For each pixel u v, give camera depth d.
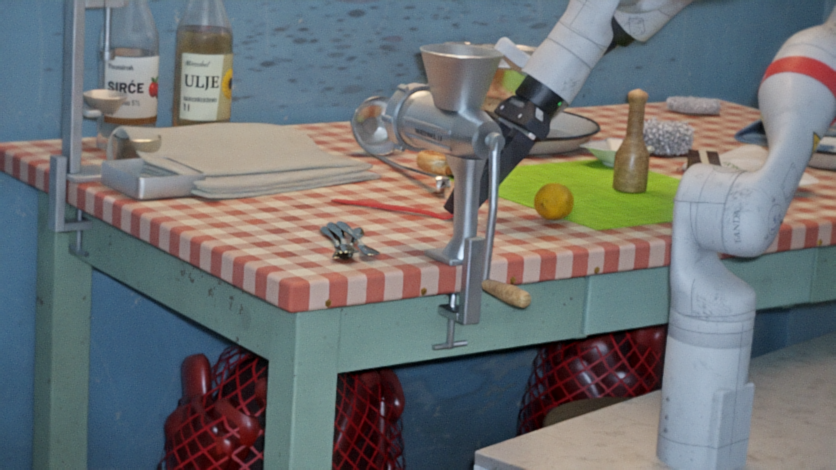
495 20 3.317
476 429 3.503
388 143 2.904
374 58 3.192
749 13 3.656
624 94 3.523
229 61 2.832
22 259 2.912
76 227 2.620
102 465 3.073
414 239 2.404
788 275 2.740
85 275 2.807
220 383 2.977
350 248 2.288
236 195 2.550
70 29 2.558
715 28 3.614
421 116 2.307
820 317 3.844
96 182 2.593
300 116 3.136
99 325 3.012
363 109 2.894
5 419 2.956
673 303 2.170
